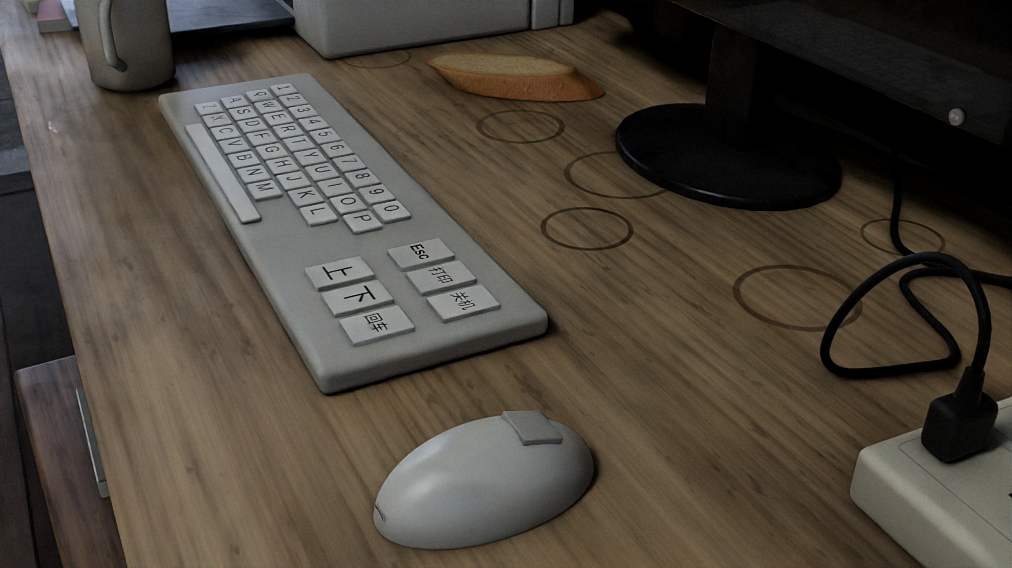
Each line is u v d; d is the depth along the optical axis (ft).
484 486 1.372
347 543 1.386
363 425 1.603
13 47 3.188
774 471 1.518
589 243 2.120
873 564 1.360
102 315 1.870
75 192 2.308
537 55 3.160
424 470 1.384
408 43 3.186
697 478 1.503
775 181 2.308
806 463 1.534
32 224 7.340
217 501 1.454
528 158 2.489
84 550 2.647
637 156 2.436
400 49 3.200
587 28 3.404
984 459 1.391
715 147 2.441
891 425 1.613
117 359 1.751
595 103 2.811
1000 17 1.599
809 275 2.014
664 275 2.010
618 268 2.032
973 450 1.384
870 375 1.715
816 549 1.383
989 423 1.367
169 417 1.616
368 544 1.384
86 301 1.911
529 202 2.282
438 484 1.369
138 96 2.830
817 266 2.045
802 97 3.211
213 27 3.170
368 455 1.542
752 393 1.682
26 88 2.878
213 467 1.516
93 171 2.406
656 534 1.405
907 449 1.408
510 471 1.388
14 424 5.398
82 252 2.071
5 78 9.953
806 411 1.642
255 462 1.526
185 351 1.773
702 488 1.485
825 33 1.947
